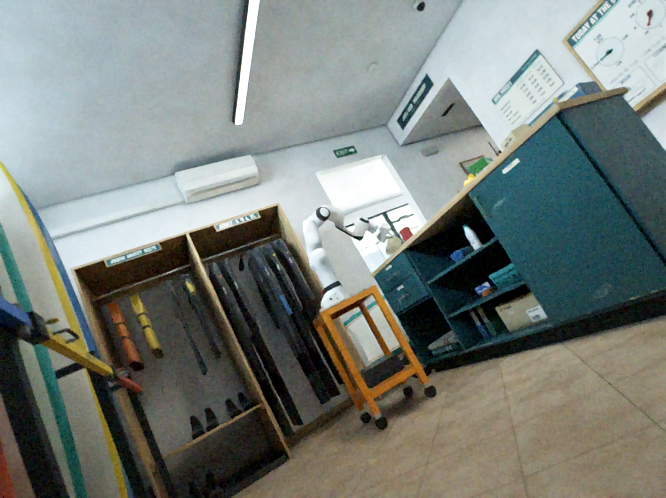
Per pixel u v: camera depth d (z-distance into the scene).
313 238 2.559
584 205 1.489
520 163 1.657
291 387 3.440
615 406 1.004
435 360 2.773
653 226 1.360
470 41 3.710
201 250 3.458
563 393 1.272
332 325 2.227
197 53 2.723
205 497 2.636
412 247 2.624
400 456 1.543
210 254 3.642
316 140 4.648
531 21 3.173
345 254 4.170
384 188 7.537
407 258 2.598
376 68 3.881
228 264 3.034
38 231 1.804
